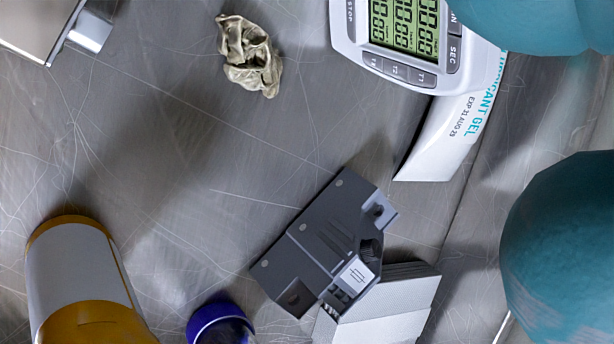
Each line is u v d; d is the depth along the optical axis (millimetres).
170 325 248
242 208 244
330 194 257
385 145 274
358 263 229
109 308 151
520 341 286
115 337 137
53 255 173
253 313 273
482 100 257
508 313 280
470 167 317
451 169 295
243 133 230
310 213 256
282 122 238
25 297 203
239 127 228
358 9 206
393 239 305
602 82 243
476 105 257
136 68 195
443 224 324
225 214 241
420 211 308
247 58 208
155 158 213
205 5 199
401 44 194
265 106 230
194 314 251
